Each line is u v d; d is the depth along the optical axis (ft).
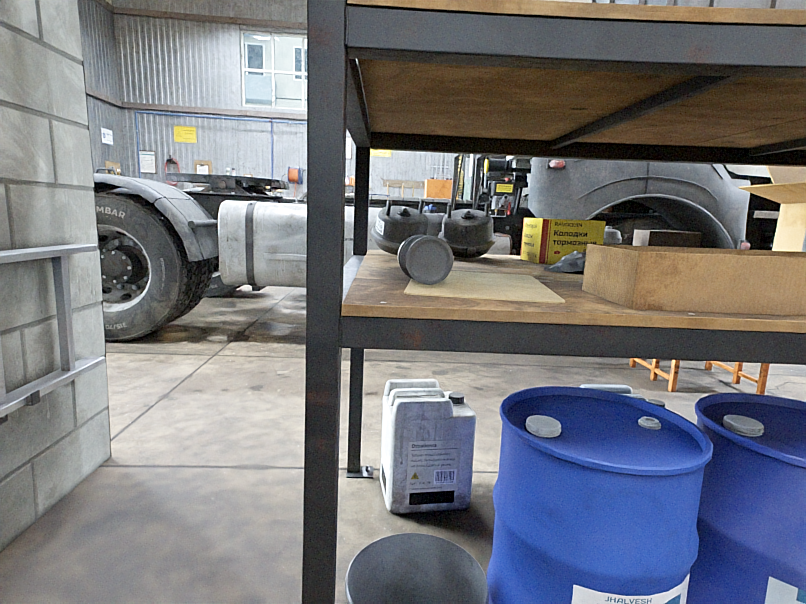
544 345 2.439
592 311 2.454
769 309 2.584
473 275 3.648
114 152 31.945
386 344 2.409
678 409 8.842
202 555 4.649
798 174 6.095
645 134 4.933
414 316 2.376
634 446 3.041
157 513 5.241
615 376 10.528
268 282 11.432
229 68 32.336
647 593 2.835
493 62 2.280
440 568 3.686
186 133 32.917
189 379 9.192
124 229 10.910
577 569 2.836
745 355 2.485
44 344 5.026
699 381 10.489
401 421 5.160
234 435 7.039
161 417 7.538
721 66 2.248
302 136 33.220
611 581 2.800
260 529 5.037
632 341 2.451
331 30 2.148
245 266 11.199
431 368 10.464
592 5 2.161
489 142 5.487
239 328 13.141
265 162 33.449
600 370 10.897
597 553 2.808
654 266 2.522
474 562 3.473
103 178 10.621
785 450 3.113
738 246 11.178
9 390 4.607
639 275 2.527
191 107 32.467
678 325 2.432
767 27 2.214
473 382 9.708
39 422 5.017
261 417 7.668
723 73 2.349
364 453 6.671
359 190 5.528
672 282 2.540
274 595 4.210
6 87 4.468
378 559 3.636
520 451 3.059
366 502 5.563
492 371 10.453
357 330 2.391
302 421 7.584
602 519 2.770
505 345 2.432
